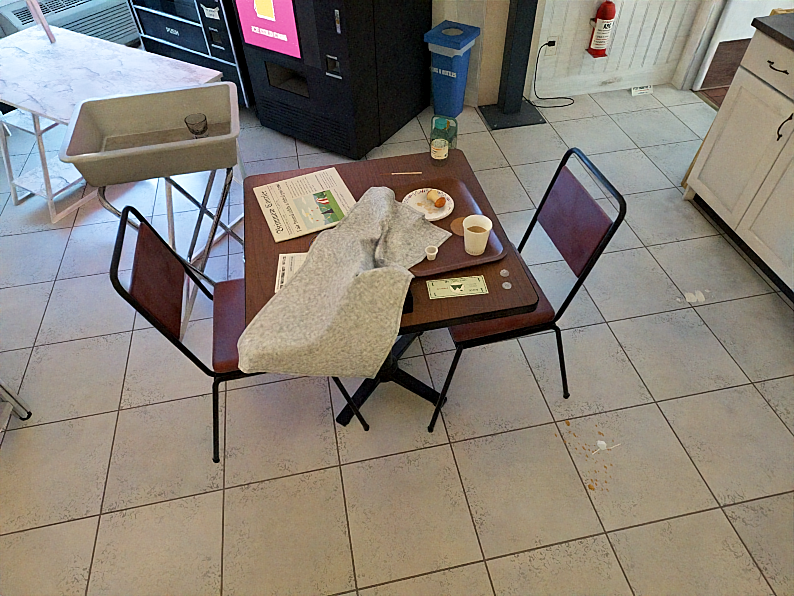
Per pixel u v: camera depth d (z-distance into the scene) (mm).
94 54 2477
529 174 3037
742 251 2570
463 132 3359
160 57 2442
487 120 3426
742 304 2344
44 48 2532
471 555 1671
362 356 1382
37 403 2084
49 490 1847
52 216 2814
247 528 1743
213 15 2980
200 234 2747
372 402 2051
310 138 3189
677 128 3327
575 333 2255
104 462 1911
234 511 1781
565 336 2246
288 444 1940
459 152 1869
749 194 2381
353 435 1959
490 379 2109
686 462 1862
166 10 3460
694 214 2764
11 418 2042
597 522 1731
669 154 3138
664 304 2353
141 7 3284
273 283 1455
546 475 1840
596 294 2403
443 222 1607
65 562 1688
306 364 1351
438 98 3394
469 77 3459
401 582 1624
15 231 2795
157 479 1863
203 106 1915
